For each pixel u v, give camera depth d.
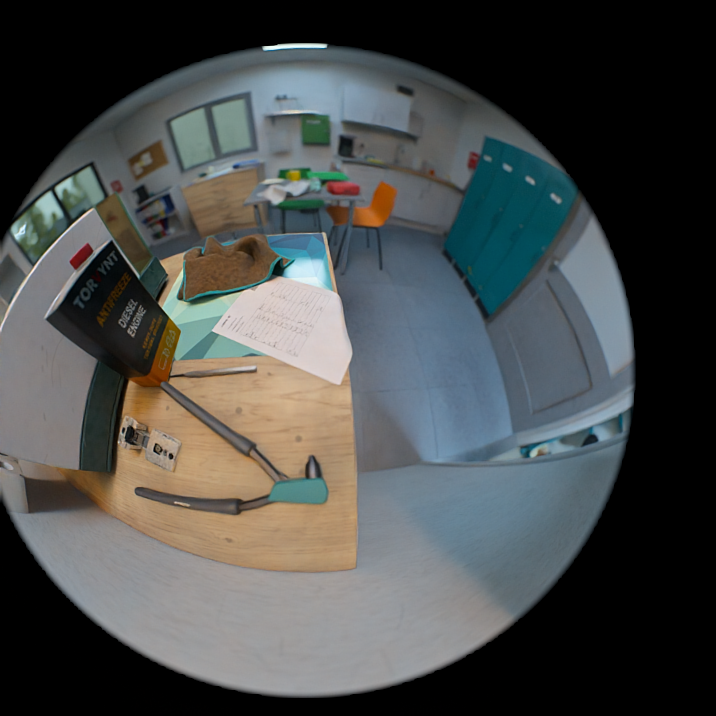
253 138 1.179
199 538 0.158
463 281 1.589
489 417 1.019
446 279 1.601
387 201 1.088
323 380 0.239
